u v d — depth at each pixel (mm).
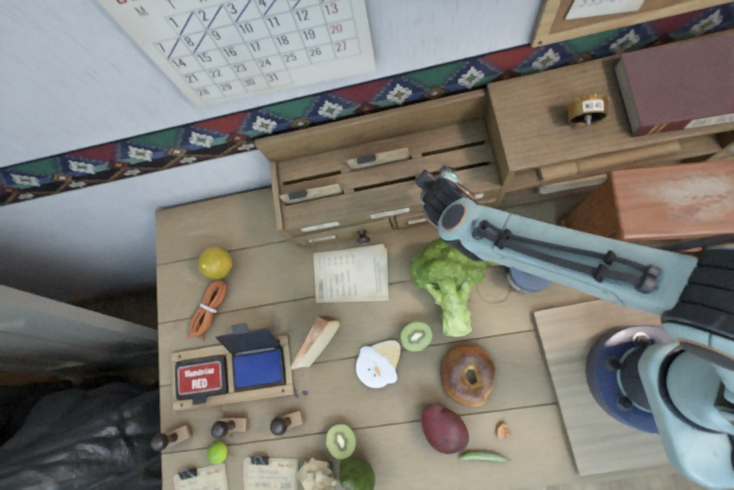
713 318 239
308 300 863
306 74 586
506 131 647
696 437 532
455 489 742
